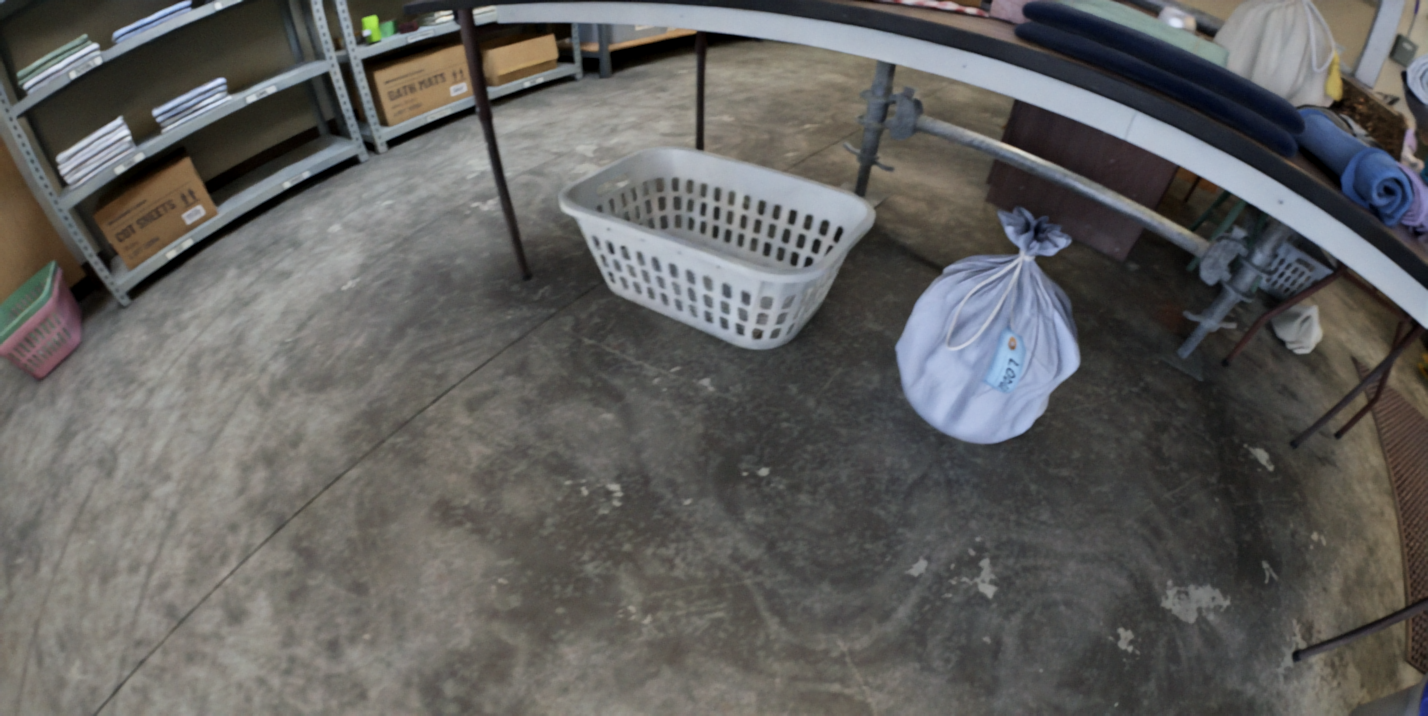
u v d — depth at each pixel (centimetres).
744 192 116.4
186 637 56.7
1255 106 25.7
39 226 95.4
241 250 140.3
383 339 108.9
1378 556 63.3
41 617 47.1
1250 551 72.0
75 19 62.3
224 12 115.2
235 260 136.0
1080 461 89.7
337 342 108.1
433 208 150.5
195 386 97.0
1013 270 76.3
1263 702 49.5
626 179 160.7
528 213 146.0
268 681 55.6
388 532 77.2
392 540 76.2
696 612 71.5
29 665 38.1
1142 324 120.5
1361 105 36.8
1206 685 55.2
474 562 75.0
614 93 230.7
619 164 111.9
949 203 158.2
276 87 131.9
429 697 59.1
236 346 107.0
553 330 111.2
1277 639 57.5
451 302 117.7
